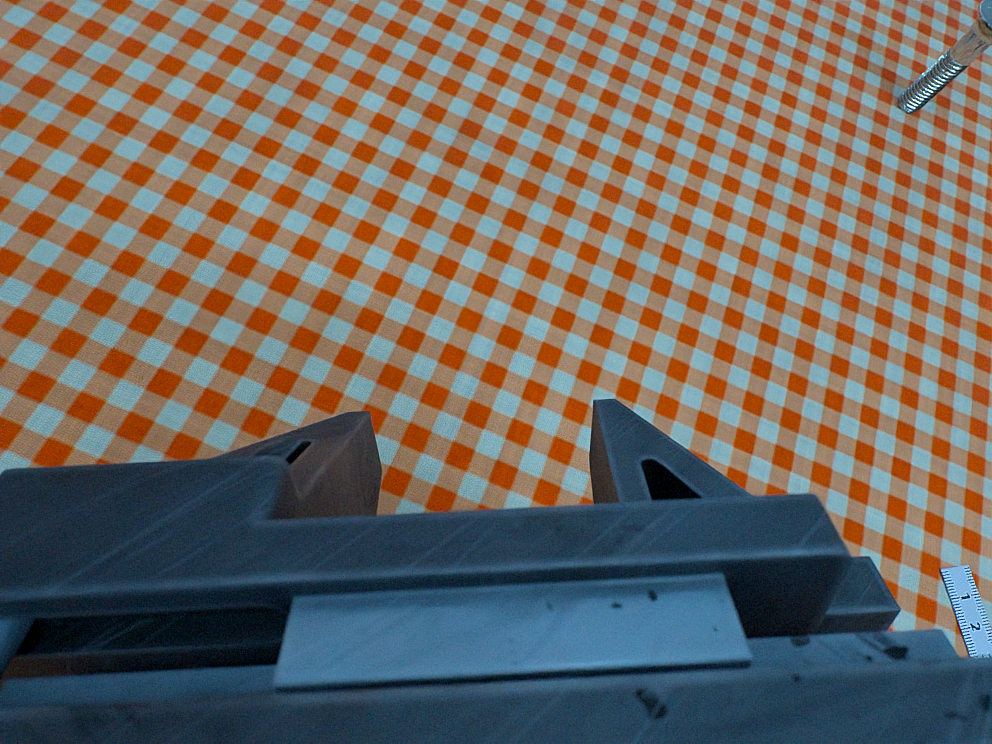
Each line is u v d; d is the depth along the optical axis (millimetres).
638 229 251
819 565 58
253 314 208
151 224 211
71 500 65
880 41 322
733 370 237
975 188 298
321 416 201
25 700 57
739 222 262
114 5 238
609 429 108
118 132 221
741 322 245
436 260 228
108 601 57
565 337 228
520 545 59
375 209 230
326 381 205
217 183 221
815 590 61
